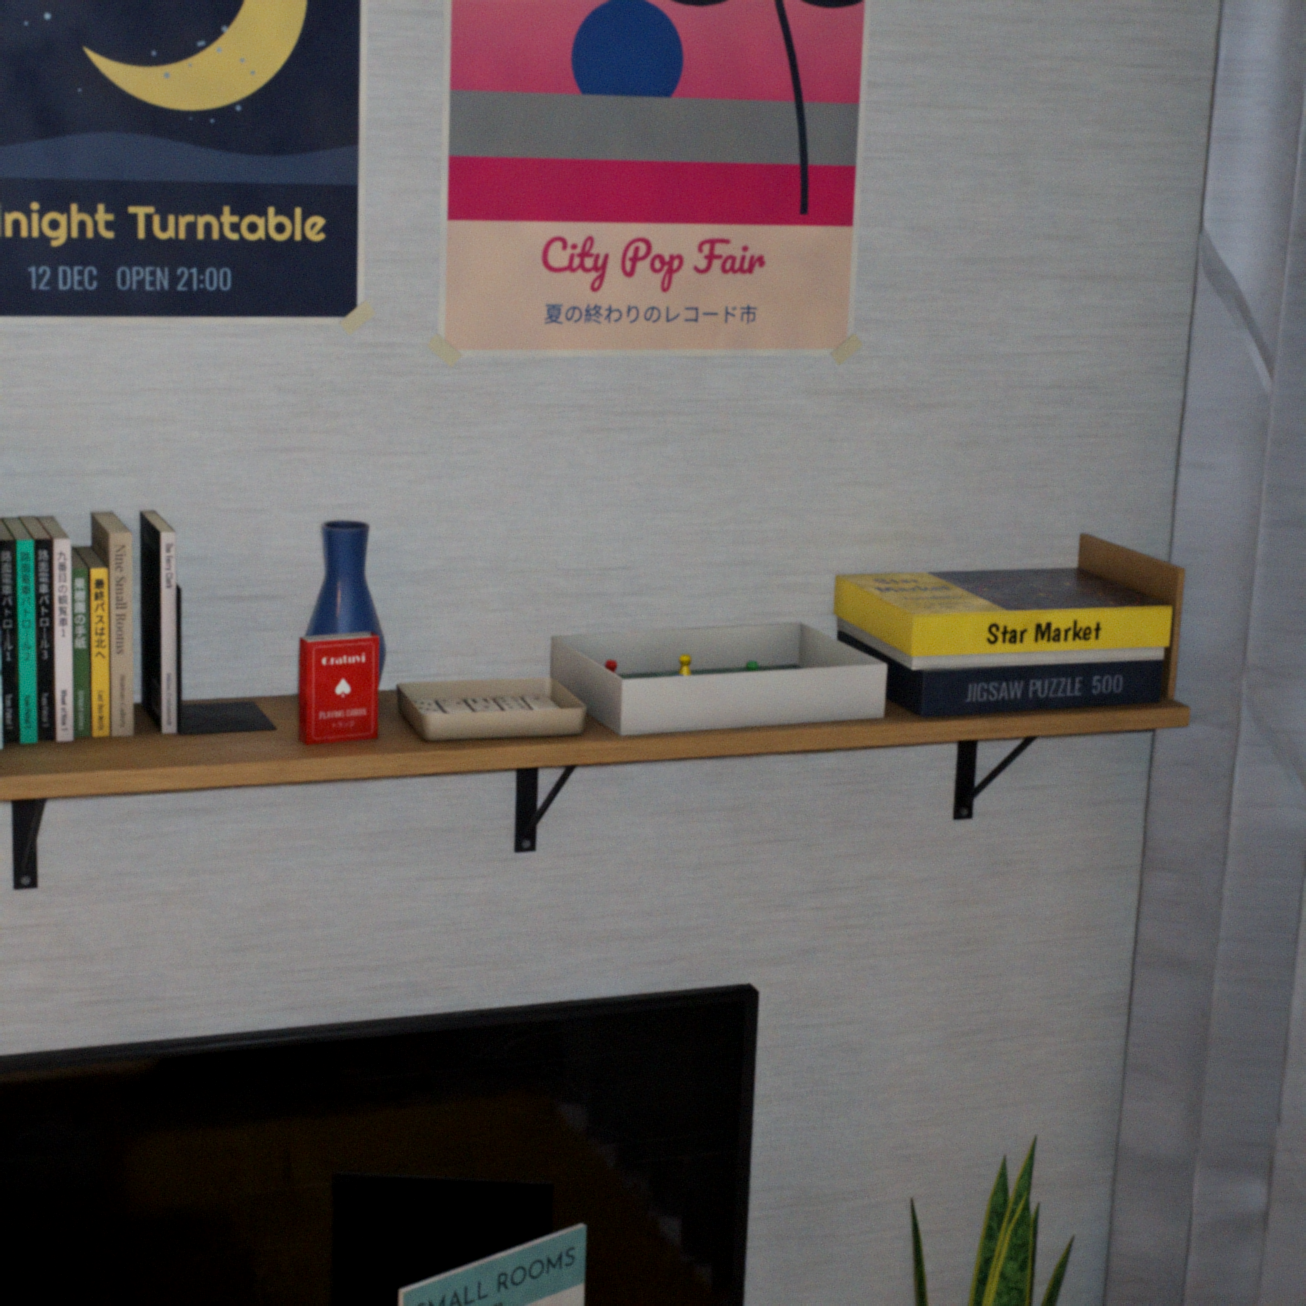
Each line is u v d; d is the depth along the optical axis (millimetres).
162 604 2193
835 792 2597
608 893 2532
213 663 2340
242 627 2342
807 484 2509
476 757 2208
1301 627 2360
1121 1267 2656
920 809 2636
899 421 2529
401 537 2376
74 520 2267
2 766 2098
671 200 2394
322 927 2435
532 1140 2352
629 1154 2391
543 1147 2358
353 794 2416
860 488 2531
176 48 2207
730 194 2413
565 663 2390
